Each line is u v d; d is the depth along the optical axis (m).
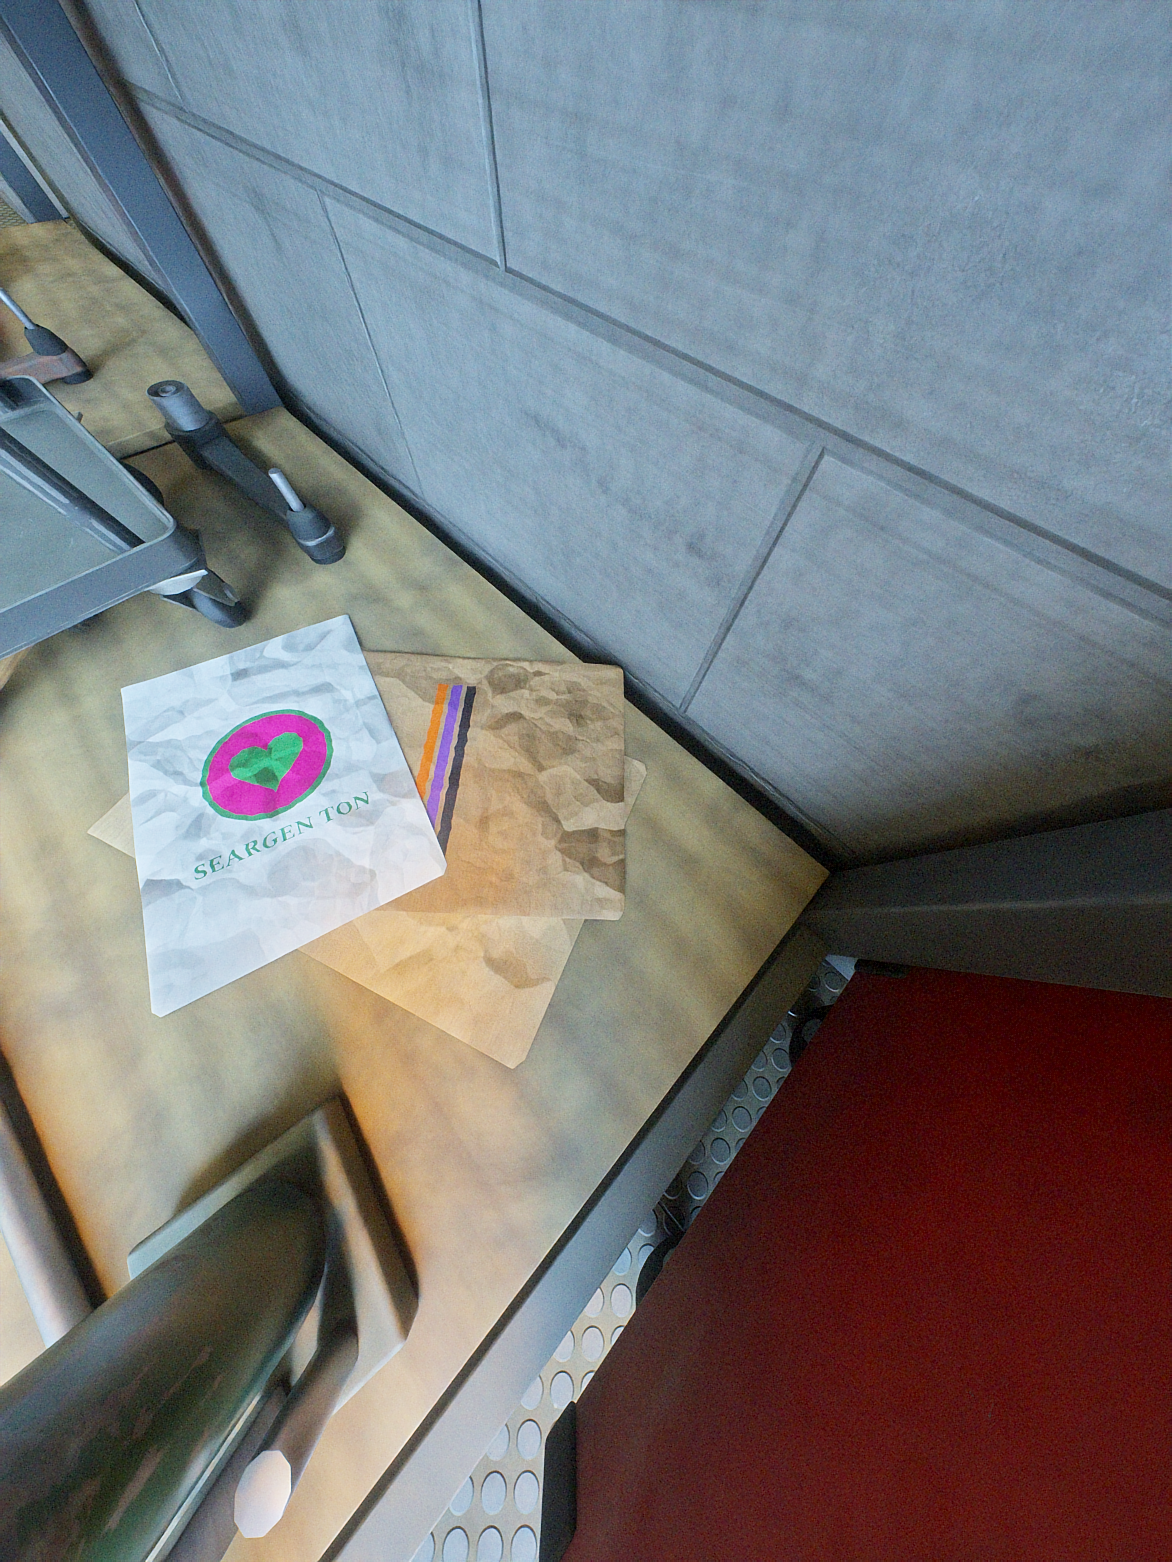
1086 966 0.151
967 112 0.097
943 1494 0.128
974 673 0.174
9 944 0.268
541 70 0.149
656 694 0.377
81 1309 0.196
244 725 0.340
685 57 0.123
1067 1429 0.120
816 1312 0.191
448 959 0.272
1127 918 0.128
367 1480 0.183
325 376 0.453
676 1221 0.388
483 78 0.164
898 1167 0.211
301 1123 0.218
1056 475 0.123
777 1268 0.220
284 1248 0.180
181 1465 0.124
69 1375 0.119
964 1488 0.126
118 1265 0.208
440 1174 0.228
